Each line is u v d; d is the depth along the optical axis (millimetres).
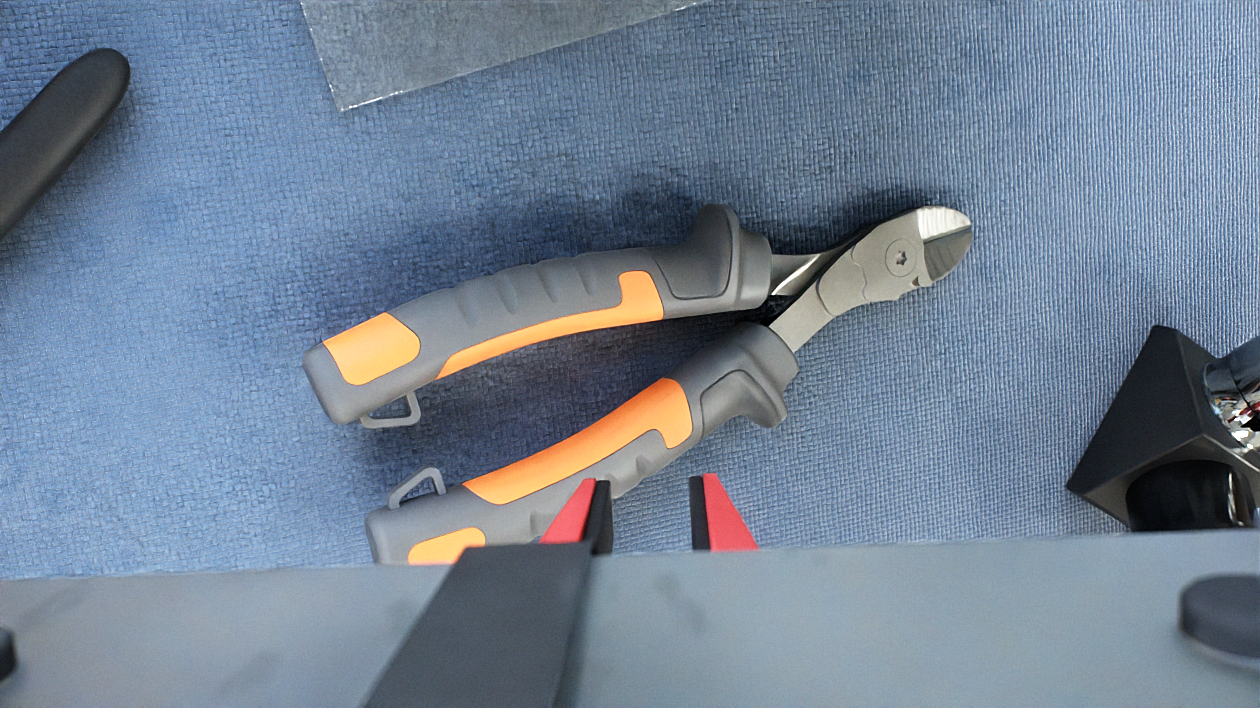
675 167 317
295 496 299
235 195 283
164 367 284
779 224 329
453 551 284
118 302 278
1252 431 347
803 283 324
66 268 273
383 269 297
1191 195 373
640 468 303
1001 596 56
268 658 53
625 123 310
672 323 324
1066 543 63
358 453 302
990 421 363
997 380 361
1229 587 51
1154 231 371
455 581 60
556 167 306
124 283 278
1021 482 371
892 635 52
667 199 318
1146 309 375
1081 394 373
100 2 267
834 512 351
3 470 276
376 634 56
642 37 308
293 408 295
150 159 275
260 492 296
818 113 328
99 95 258
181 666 53
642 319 298
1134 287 372
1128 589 56
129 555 288
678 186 318
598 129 308
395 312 278
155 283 280
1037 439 370
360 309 296
